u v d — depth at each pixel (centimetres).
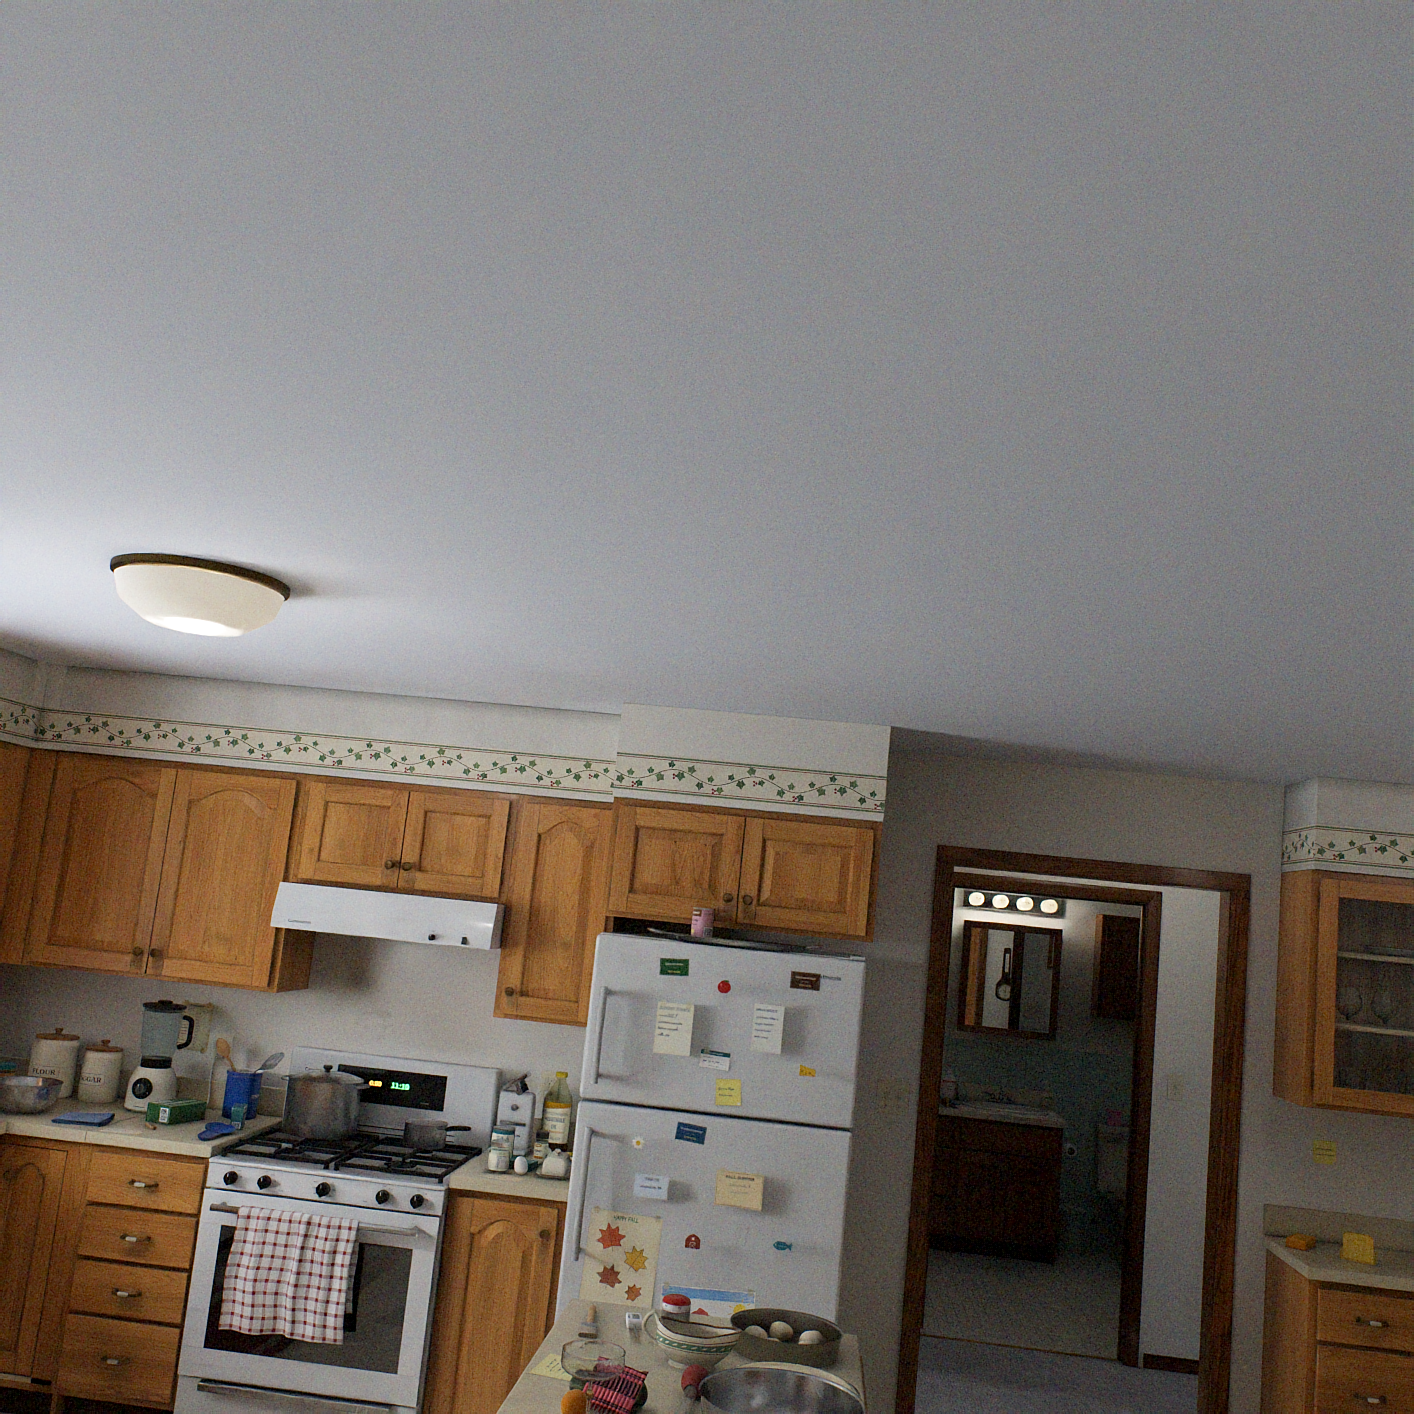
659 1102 415.0
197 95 117.6
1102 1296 729.5
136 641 425.6
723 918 437.1
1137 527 210.4
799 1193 407.7
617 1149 413.9
